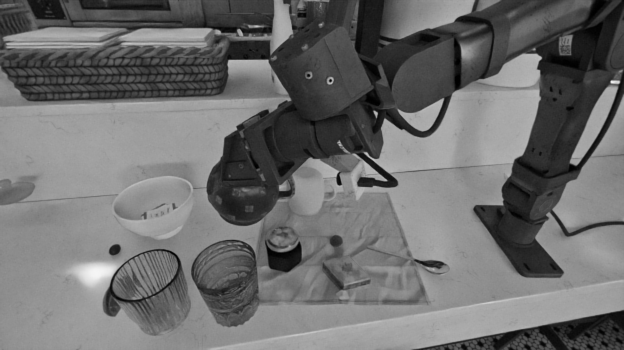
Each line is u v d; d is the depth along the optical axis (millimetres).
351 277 448
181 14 2074
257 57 2595
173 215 494
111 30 570
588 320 1173
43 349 377
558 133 395
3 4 2909
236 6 2980
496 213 616
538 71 669
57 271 477
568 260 526
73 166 598
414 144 721
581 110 368
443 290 466
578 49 327
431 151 744
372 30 564
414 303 445
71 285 456
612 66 316
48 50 477
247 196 392
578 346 1287
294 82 232
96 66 505
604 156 870
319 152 298
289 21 537
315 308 435
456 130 720
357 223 593
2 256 500
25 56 474
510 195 503
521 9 265
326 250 529
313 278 478
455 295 459
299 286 465
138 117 565
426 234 572
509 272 500
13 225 563
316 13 2814
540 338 1312
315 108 246
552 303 503
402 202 656
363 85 246
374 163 322
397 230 578
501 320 506
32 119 533
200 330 402
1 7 2884
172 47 526
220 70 563
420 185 715
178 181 579
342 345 452
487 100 686
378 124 273
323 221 594
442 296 457
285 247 461
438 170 777
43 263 490
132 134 582
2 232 547
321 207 632
